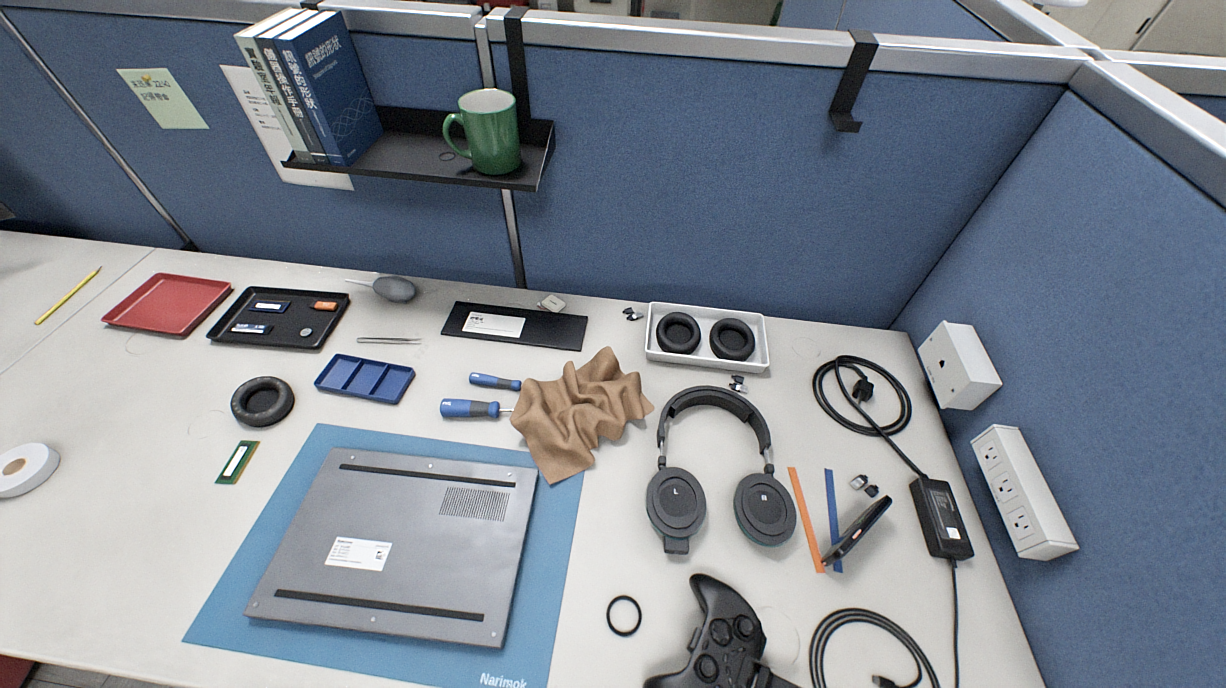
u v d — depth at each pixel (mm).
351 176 872
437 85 721
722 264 911
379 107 757
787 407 777
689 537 610
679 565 611
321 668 530
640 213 847
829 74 637
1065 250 581
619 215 857
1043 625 550
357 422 739
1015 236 663
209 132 841
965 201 747
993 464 611
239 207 969
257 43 582
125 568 593
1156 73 585
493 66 695
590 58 662
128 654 534
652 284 976
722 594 547
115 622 554
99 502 647
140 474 674
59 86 810
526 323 878
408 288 887
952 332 714
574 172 803
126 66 767
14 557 598
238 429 725
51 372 787
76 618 556
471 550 597
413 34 669
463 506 634
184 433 719
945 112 653
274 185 913
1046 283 602
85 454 692
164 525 629
